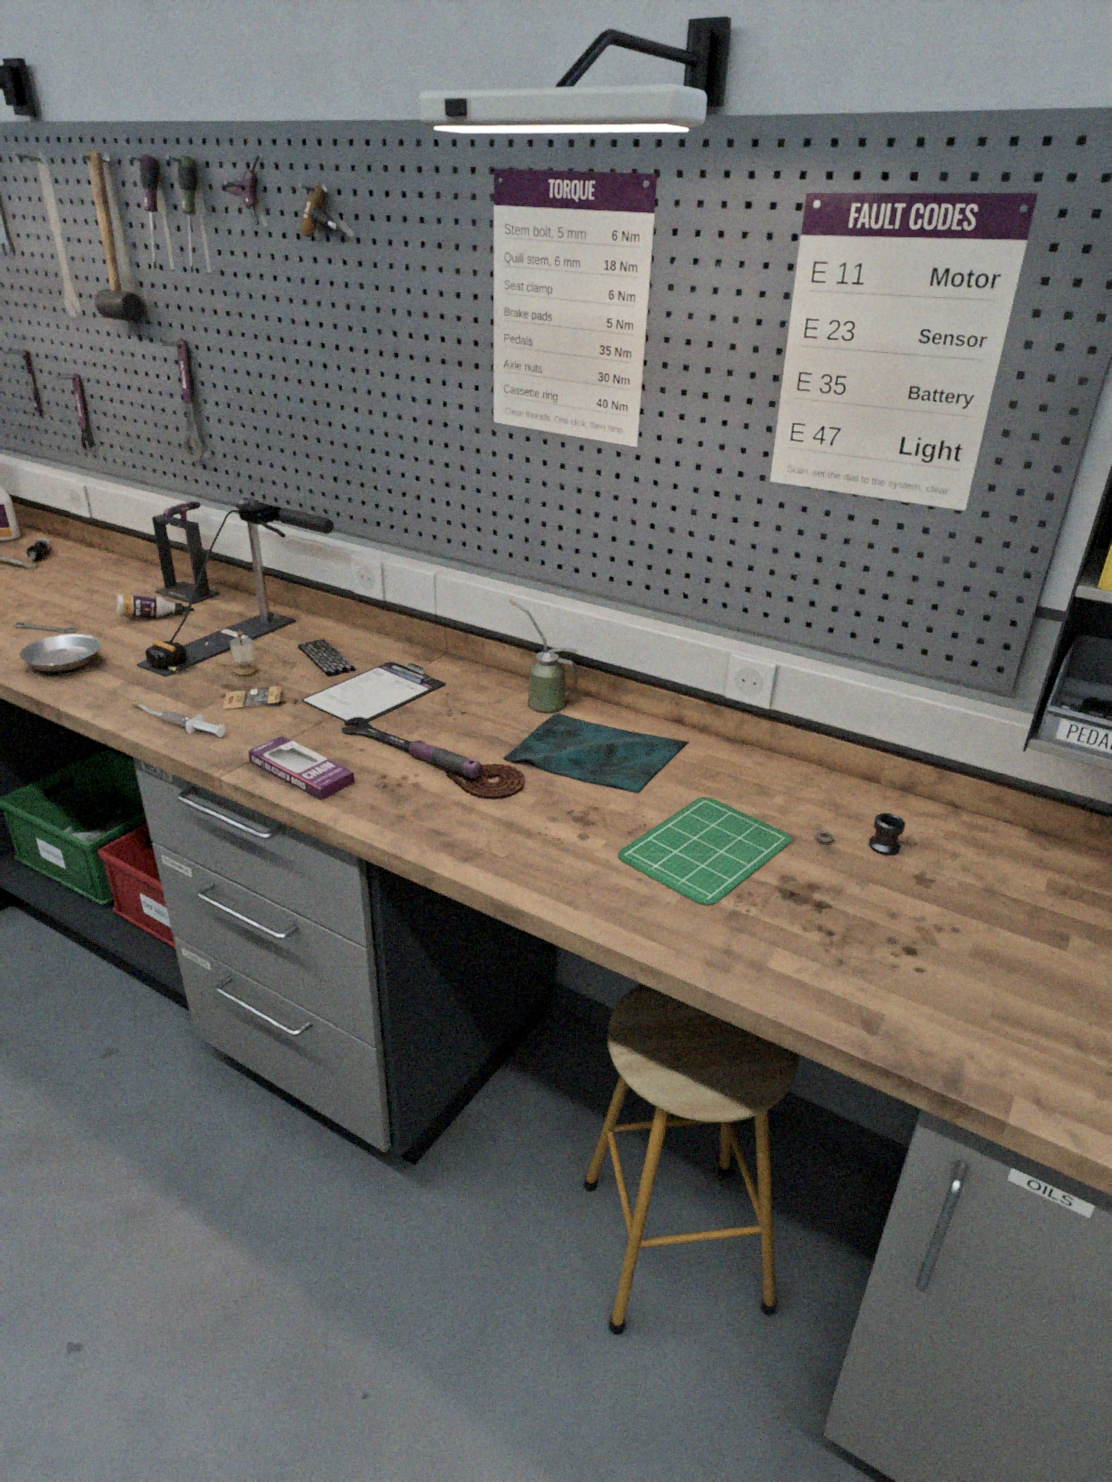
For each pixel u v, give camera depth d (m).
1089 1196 1.064
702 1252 1.855
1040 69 1.175
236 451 2.181
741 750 1.744
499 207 1.601
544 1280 1.800
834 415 1.449
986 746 1.494
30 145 2.132
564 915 1.330
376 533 2.053
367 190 1.723
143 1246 1.840
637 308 1.545
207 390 2.150
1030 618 1.419
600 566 1.783
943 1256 1.216
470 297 1.699
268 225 1.873
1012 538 1.388
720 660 1.684
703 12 1.342
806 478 1.510
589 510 1.746
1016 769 1.484
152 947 2.317
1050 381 1.299
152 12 1.835
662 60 1.394
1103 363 1.246
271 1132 2.065
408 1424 1.587
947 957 1.277
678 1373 1.666
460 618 1.973
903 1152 1.991
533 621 1.800
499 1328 1.723
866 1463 1.557
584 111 1.040
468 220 1.641
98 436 2.428
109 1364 1.658
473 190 1.614
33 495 2.625
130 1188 1.944
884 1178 2.007
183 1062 2.224
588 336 1.609
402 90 1.627
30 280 2.320
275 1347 1.686
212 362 2.106
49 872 2.521
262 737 1.740
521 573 1.888
